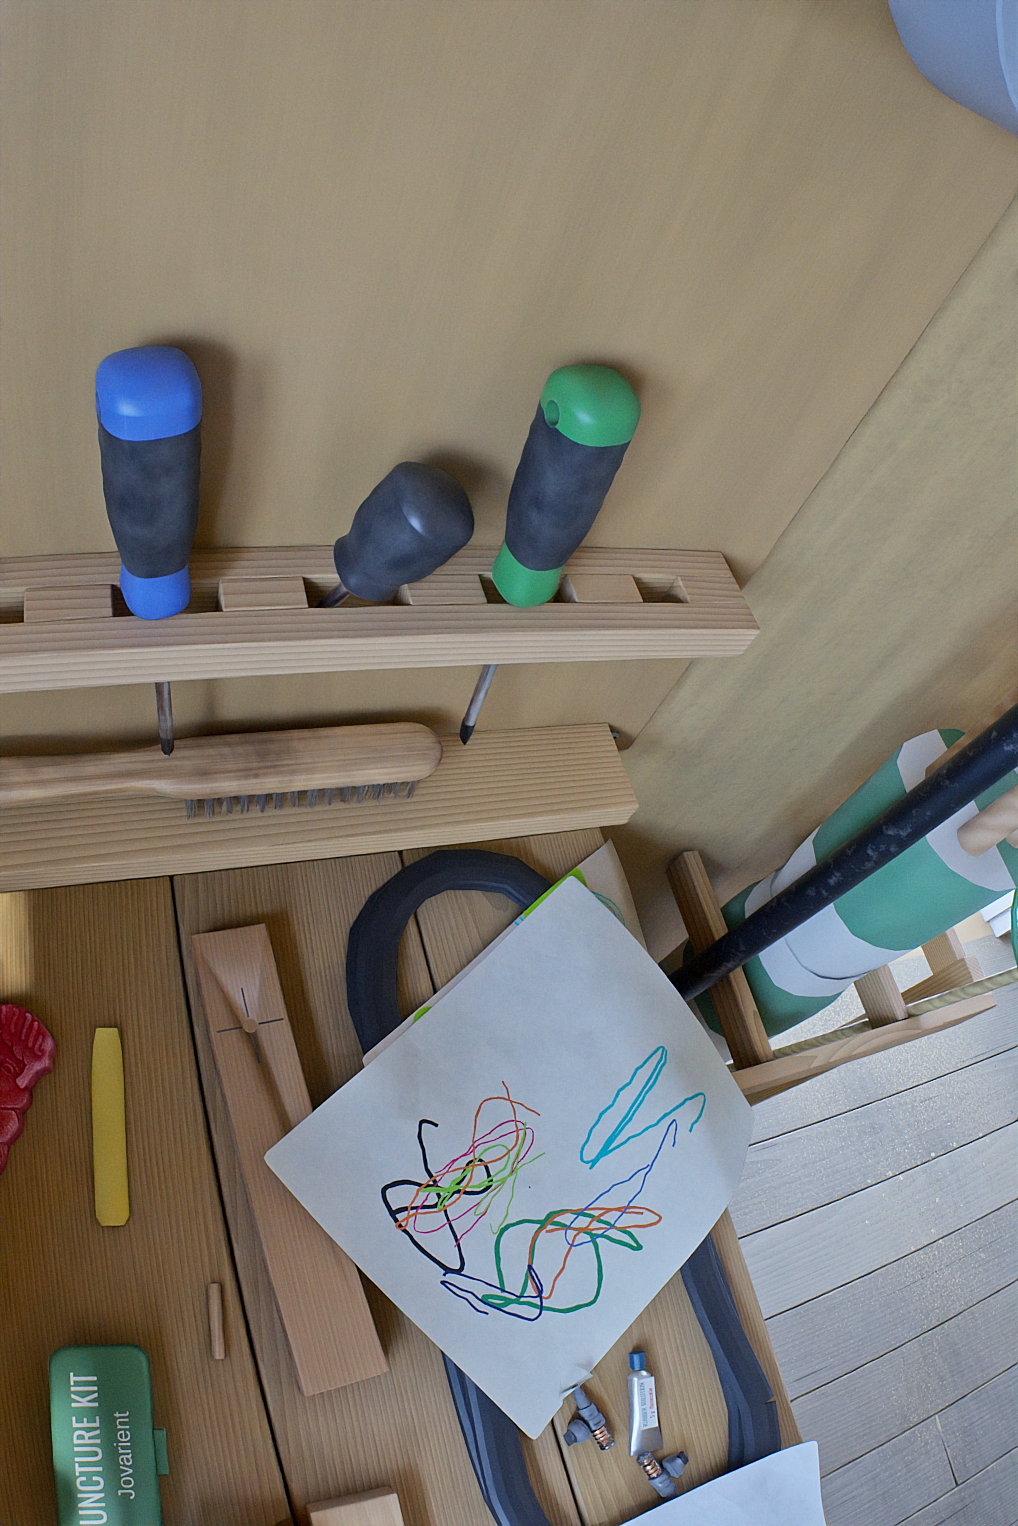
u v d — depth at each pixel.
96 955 0.522
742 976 0.774
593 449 0.298
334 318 0.271
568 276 0.278
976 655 0.644
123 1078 0.489
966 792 0.520
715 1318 0.496
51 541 0.314
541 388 0.318
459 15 0.196
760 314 0.309
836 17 0.212
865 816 0.646
